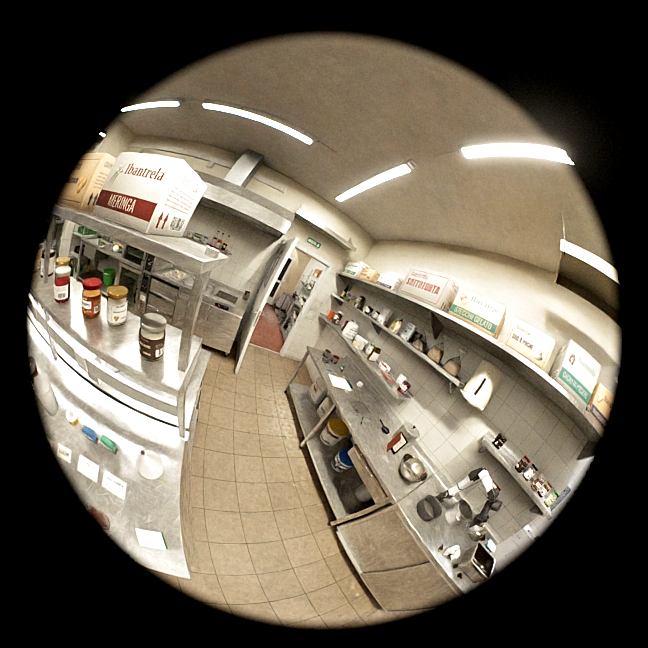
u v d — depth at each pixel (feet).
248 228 7.564
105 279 3.582
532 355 1.734
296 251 20.329
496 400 2.790
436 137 1.539
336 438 5.459
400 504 2.047
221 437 4.259
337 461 4.641
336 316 9.900
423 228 5.846
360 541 1.961
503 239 2.827
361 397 5.896
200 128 2.460
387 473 2.878
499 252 3.436
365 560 1.410
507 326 3.087
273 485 3.679
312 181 6.588
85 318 0.515
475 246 4.315
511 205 1.629
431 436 4.017
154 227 0.659
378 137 2.476
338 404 4.800
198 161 4.425
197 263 0.800
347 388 5.982
